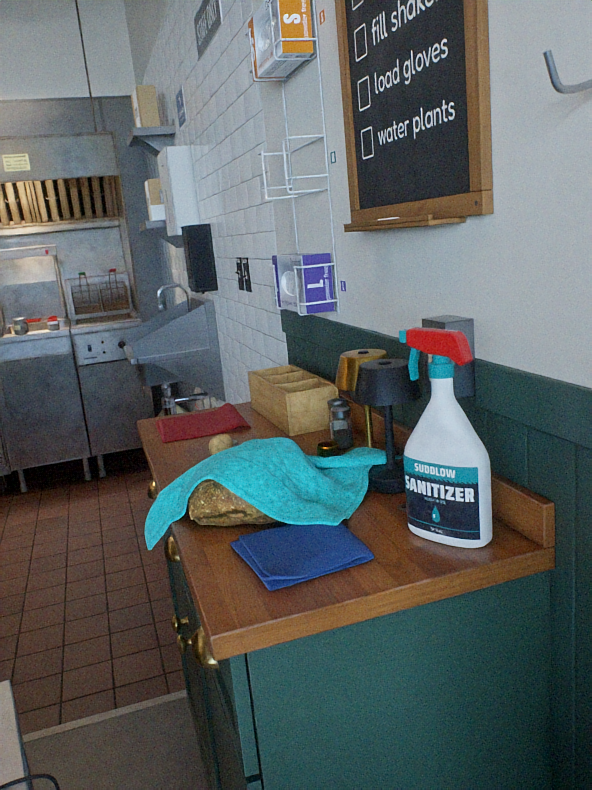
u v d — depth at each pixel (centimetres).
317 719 81.2
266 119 175.6
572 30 69.4
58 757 182.2
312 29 136.1
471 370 97.5
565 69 71.2
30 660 227.4
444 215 95.6
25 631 245.5
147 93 316.3
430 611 83.2
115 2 424.0
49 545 316.6
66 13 416.9
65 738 189.1
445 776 89.1
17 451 381.3
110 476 404.9
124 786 170.1
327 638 79.4
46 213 418.7
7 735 79.7
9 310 432.1
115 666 219.6
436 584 81.2
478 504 85.3
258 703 78.3
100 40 425.5
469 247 94.1
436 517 88.5
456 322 95.3
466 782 90.5
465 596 84.4
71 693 208.3
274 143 172.3
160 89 338.3
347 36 118.5
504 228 85.7
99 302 402.2
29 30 412.7
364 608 78.8
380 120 111.5
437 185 97.6
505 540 88.6
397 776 86.6
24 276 436.4
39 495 384.4
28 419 379.8
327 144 138.2
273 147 173.7
